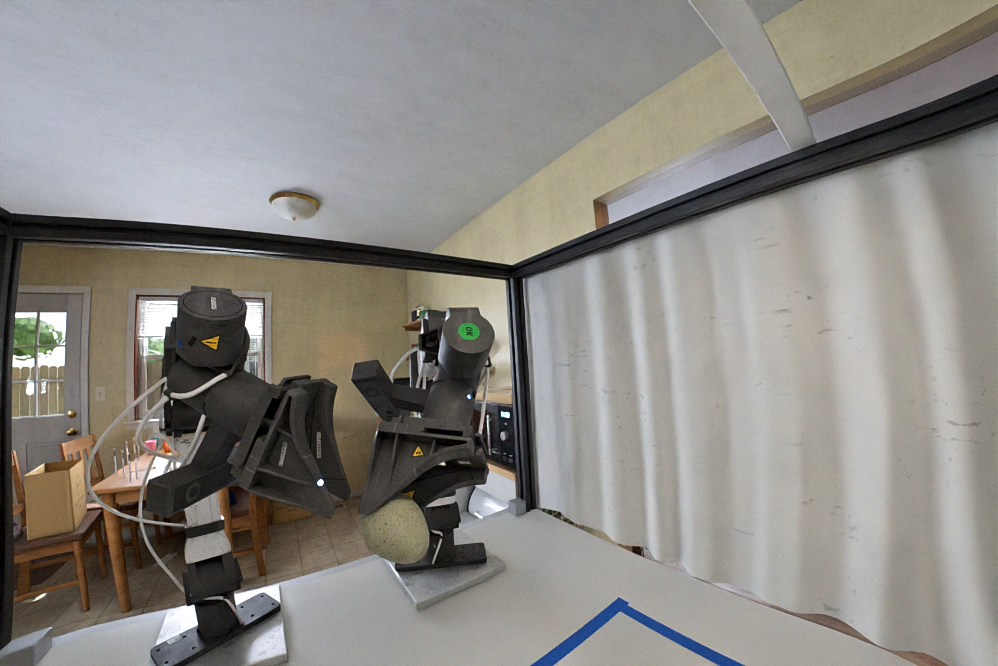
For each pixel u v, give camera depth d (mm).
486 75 1182
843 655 340
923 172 326
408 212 2332
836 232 424
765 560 488
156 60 887
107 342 2258
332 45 987
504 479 1464
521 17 943
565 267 893
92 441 2013
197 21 797
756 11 854
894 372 363
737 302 549
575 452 860
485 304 2392
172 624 455
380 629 509
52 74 829
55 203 1536
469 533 837
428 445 323
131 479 1591
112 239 480
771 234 495
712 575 558
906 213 350
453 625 518
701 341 598
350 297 3422
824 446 443
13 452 1460
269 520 2645
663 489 656
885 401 369
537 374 988
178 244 543
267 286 2993
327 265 3318
